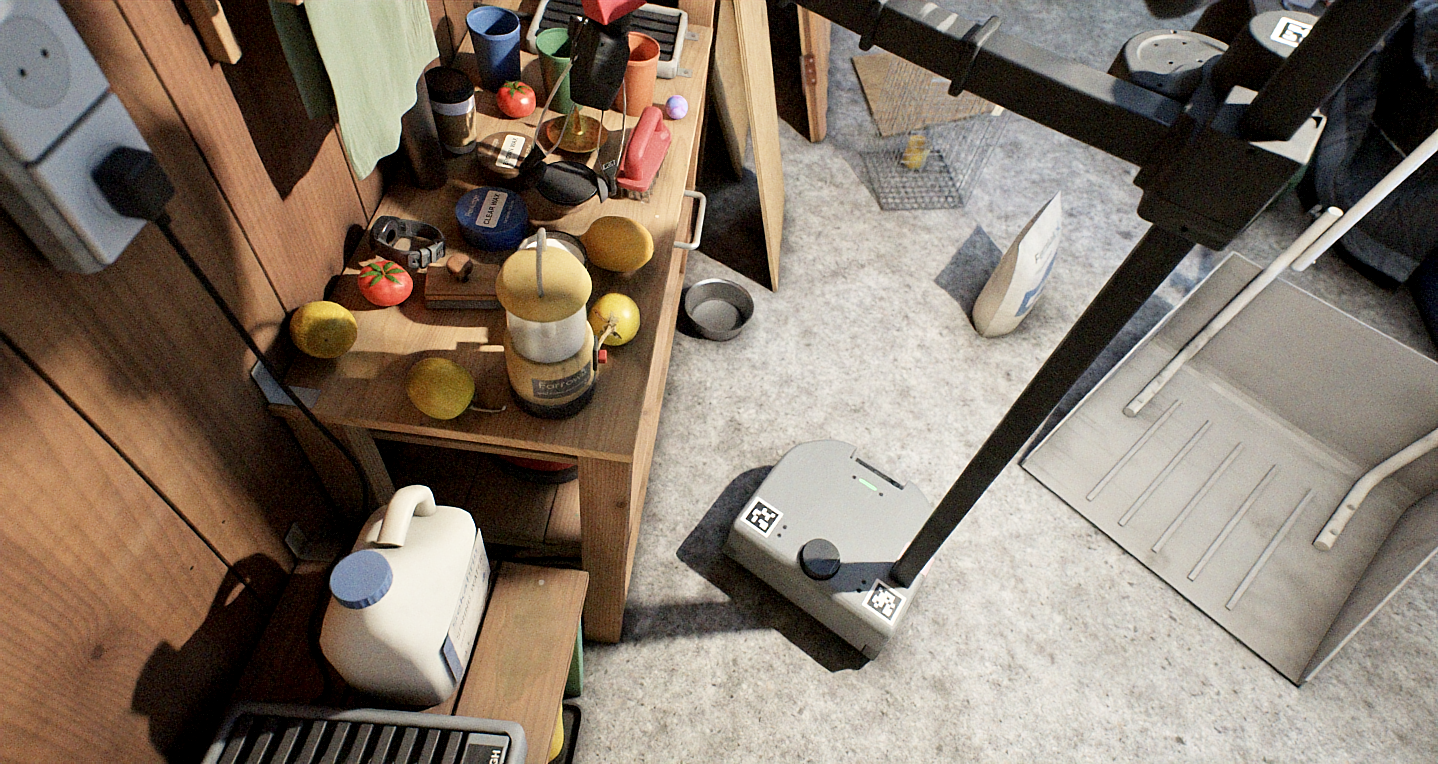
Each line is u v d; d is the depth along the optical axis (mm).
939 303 2104
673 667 1469
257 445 905
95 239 590
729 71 2260
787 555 1452
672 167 1232
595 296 1058
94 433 675
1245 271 1885
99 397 674
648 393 1422
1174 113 755
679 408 1806
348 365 948
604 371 987
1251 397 1992
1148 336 1825
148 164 591
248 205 823
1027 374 1993
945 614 1594
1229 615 1667
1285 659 1629
